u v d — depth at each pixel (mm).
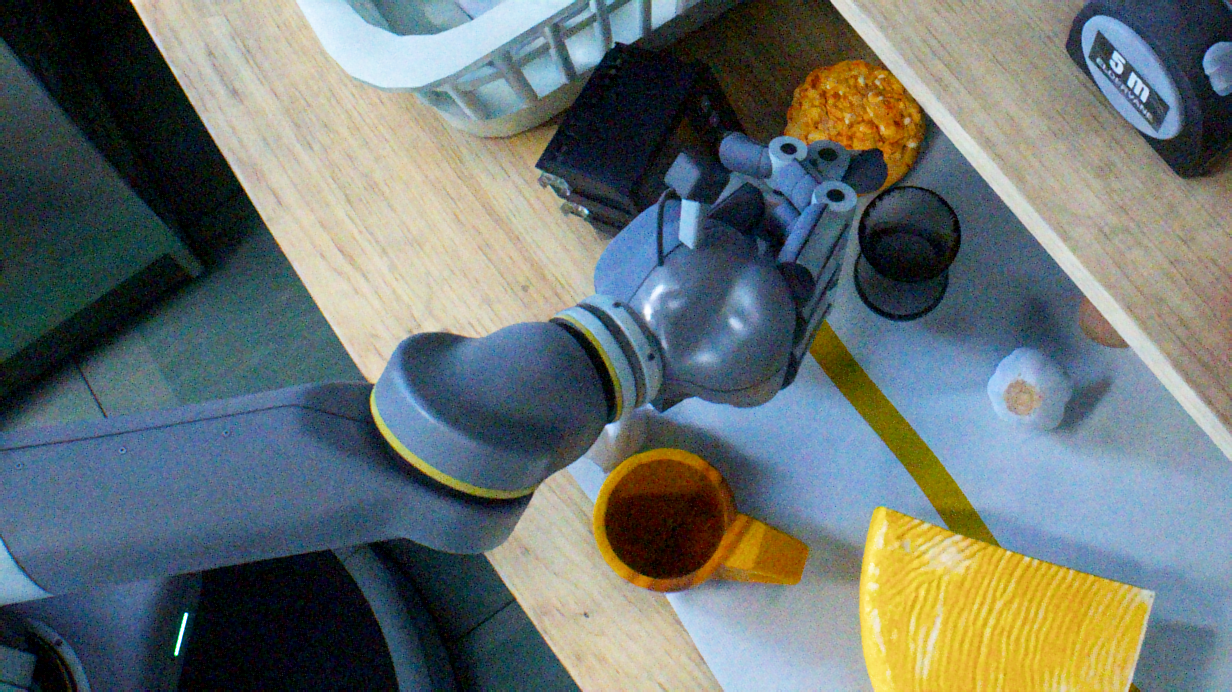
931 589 891
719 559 879
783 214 892
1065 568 901
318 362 1875
